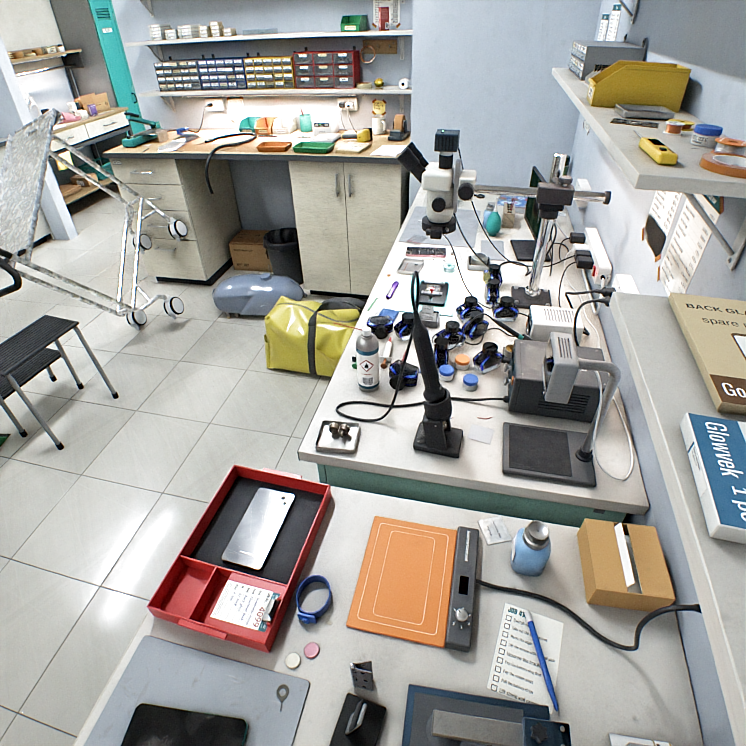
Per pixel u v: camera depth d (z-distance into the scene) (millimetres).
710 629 253
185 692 620
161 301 3034
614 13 1497
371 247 2671
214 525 830
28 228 1925
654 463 856
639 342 453
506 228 1873
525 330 1299
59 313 2955
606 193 1145
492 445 971
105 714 597
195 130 3016
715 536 282
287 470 1915
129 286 3214
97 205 4627
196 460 1965
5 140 3344
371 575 751
